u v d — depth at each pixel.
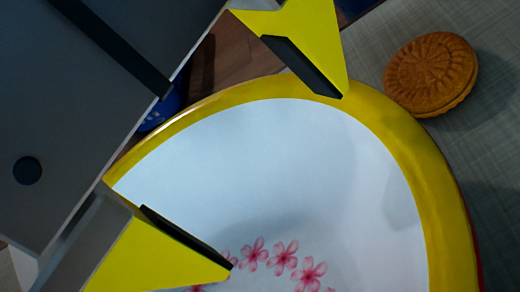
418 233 0.137
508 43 0.221
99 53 0.111
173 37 0.120
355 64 0.281
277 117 0.224
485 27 0.237
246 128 0.236
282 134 0.222
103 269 0.125
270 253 0.215
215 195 0.245
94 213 0.119
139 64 0.114
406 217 0.147
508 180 0.176
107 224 0.121
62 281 0.115
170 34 0.120
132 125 0.116
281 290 0.197
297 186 0.219
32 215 0.104
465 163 0.193
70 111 0.108
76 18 0.104
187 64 2.187
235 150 0.240
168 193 0.252
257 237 0.226
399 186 0.154
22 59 0.102
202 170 0.248
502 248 0.160
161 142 0.258
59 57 0.106
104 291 0.126
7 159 0.101
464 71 0.212
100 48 0.111
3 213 0.101
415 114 0.221
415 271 0.133
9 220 0.102
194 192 0.249
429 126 0.218
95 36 0.107
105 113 0.112
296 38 0.156
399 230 0.151
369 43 0.287
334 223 0.200
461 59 0.215
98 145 0.112
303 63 0.165
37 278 0.113
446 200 0.134
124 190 0.255
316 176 0.209
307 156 0.212
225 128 0.243
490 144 0.192
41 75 0.105
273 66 1.773
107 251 0.121
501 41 0.225
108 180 0.260
